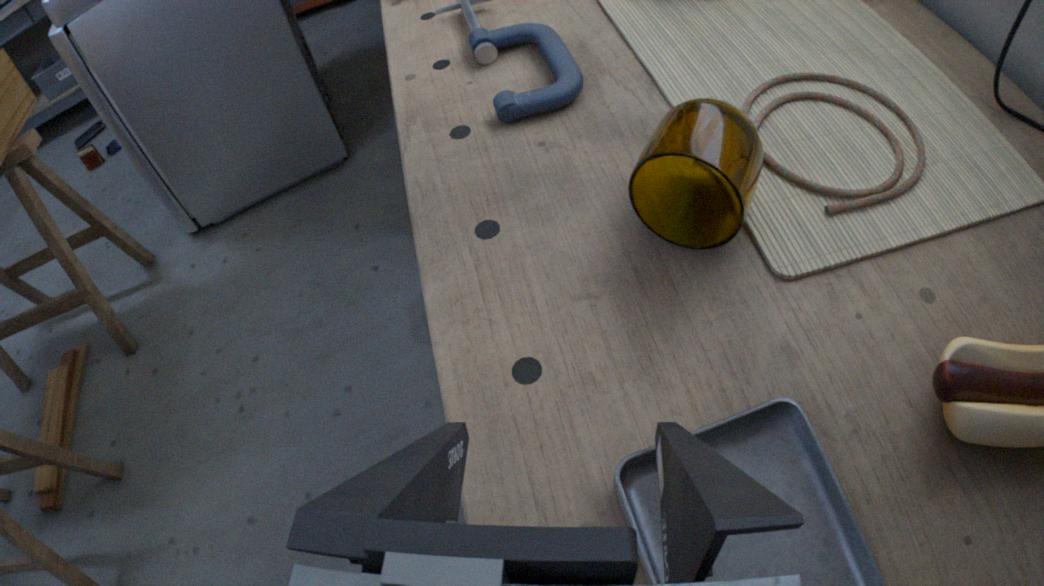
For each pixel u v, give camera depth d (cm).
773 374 33.1
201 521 127.9
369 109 211.0
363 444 134.3
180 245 187.2
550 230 42.2
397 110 53.9
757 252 38.2
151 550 124.6
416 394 139.8
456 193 45.9
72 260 139.3
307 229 179.0
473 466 33.1
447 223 44.2
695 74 49.7
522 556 10.3
